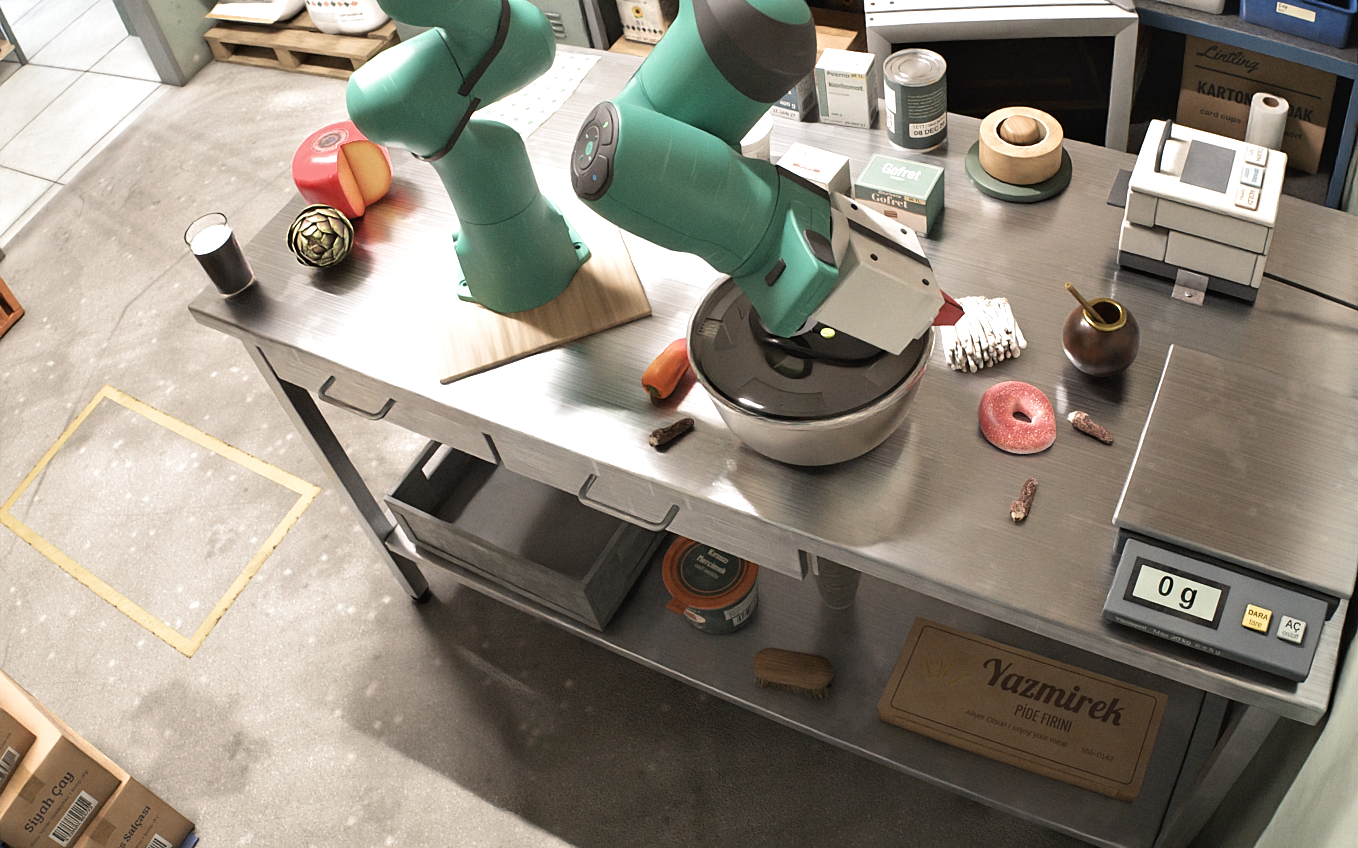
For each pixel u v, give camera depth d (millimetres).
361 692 2193
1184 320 1297
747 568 1822
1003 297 1369
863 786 1907
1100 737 1595
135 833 1886
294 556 2442
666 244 796
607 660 2155
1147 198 1265
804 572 1348
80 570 2518
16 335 3177
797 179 812
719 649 1864
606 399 1370
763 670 1768
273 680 2241
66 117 4049
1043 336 1318
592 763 2021
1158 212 1270
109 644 2363
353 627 2297
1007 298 1367
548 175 1676
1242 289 1282
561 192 1644
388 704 2166
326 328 1543
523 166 1365
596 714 2085
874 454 1252
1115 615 1046
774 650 1788
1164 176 1261
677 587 1821
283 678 2241
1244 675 1002
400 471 2550
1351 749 815
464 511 2124
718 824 1907
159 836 1948
